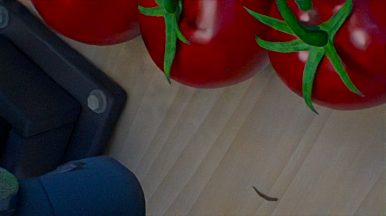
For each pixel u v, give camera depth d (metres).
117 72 0.469
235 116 0.430
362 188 0.396
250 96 0.423
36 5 0.402
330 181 0.406
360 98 0.332
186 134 0.450
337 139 0.399
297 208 0.419
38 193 0.133
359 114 0.390
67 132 0.475
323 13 0.327
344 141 0.397
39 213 0.131
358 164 0.395
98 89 0.463
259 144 0.425
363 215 0.399
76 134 0.479
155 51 0.374
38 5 0.400
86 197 0.136
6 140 0.457
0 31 0.499
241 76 0.371
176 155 0.457
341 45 0.325
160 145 0.462
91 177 0.139
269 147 0.422
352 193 0.400
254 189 0.432
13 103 0.449
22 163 0.460
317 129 0.404
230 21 0.354
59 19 0.397
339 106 0.339
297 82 0.340
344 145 0.398
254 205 0.434
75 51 0.482
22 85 0.464
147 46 0.380
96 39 0.406
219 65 0.362
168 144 0.458
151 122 0.462
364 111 0.388
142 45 0.455
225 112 0.433
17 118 0.447
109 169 0.142
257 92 0.420
